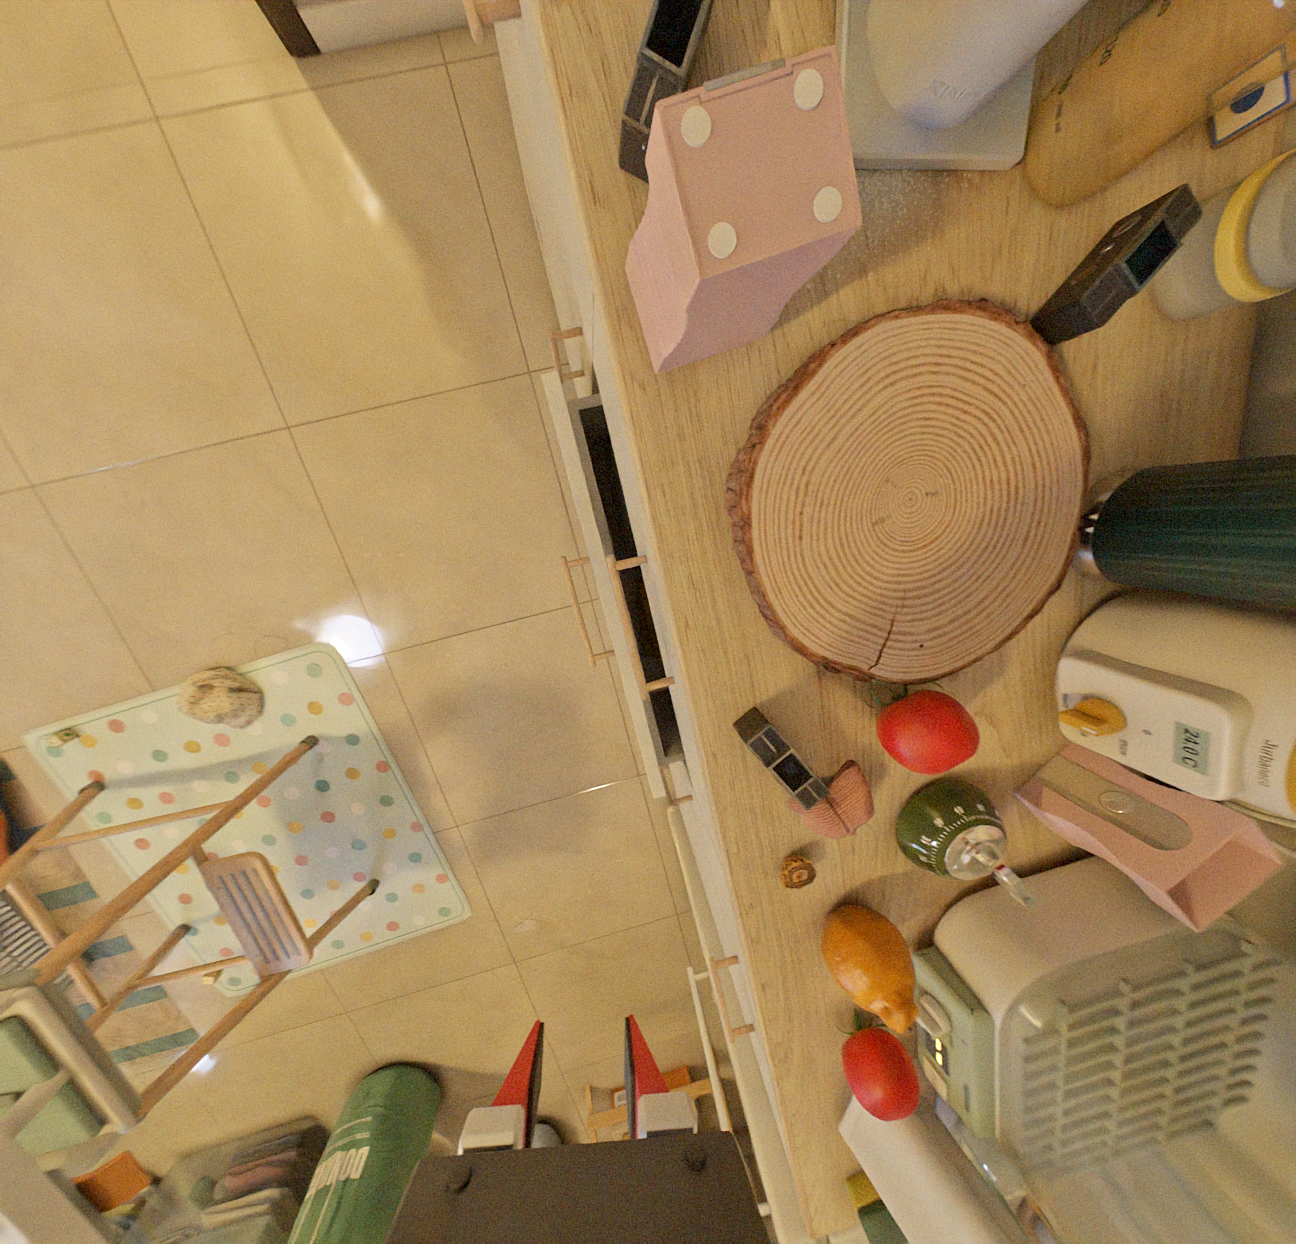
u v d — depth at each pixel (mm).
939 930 380
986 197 250
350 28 795
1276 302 286
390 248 909
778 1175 564
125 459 949
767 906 366
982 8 179
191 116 824
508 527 1076
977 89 209
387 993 1391
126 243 859
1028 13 177
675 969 1506
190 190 850
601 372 360
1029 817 375
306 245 892
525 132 502
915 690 329
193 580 1025
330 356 945
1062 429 265
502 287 949
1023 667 335
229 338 916
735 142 148
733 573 290
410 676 1142
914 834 338
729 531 282
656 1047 1591
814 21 221
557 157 291
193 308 897
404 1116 1344
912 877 377
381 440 996
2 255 842
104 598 1013
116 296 878
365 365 956
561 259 461
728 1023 537
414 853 1272
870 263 252
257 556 1027
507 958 1411
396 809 1230
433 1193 104
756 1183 1631
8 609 996
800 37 222
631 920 1430
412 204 895
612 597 472
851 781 319
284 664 1095
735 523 277
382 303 931
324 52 822
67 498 955
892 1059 365
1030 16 178
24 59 780
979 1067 339
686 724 411
